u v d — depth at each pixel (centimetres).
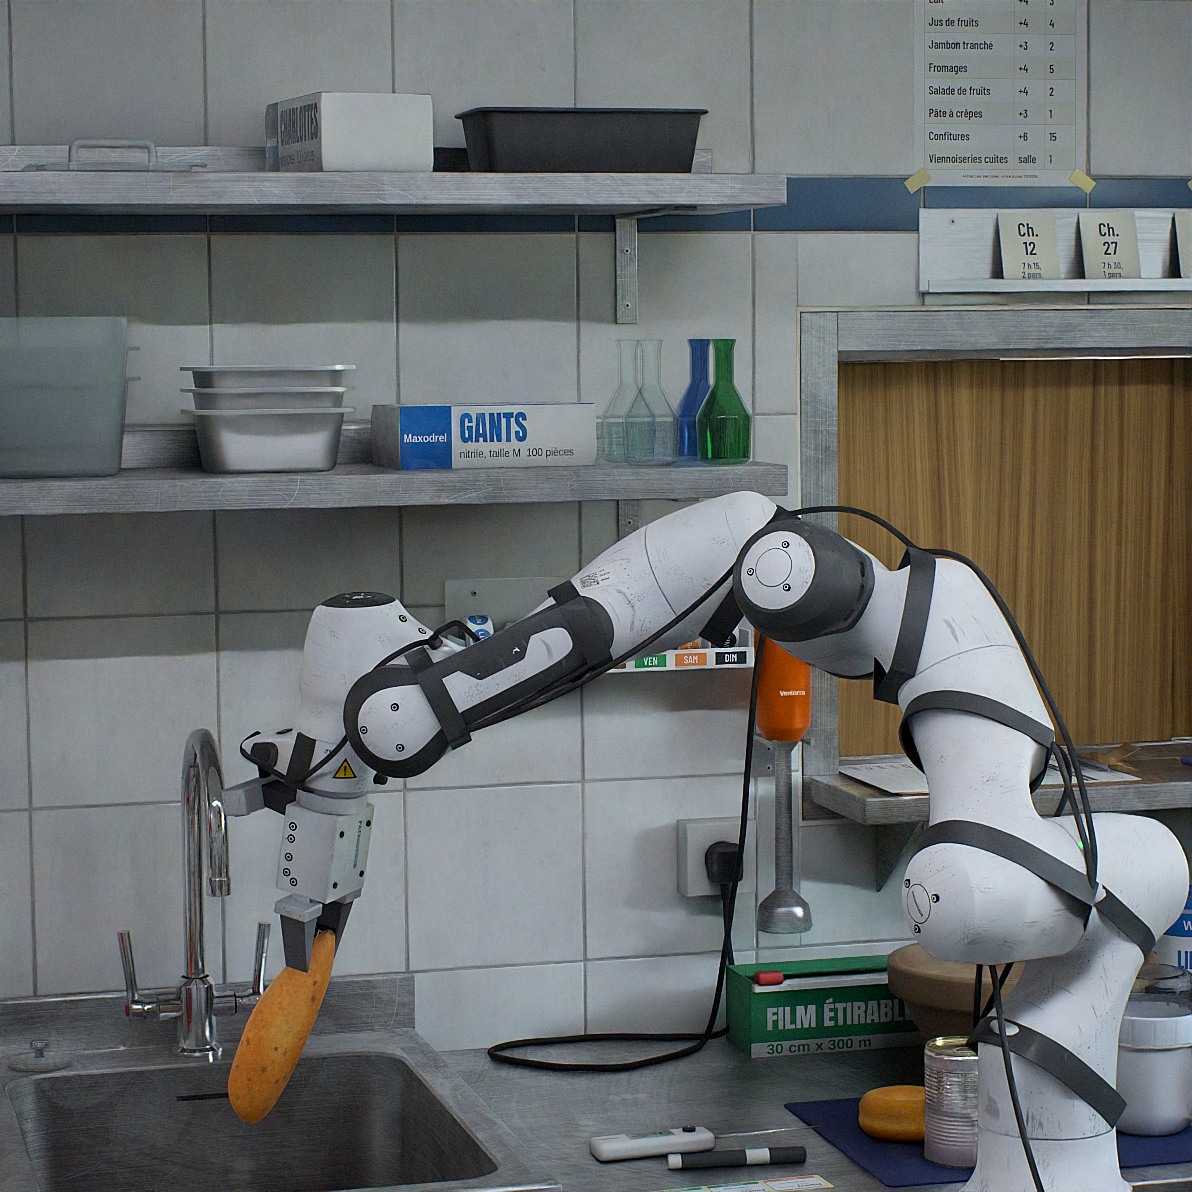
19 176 293.6
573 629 263.6
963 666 248.5
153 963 329.4
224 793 283.4
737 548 262.6
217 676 328.9
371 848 334.8
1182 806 340.8
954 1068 286.0
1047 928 239.2
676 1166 287.9
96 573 324.5
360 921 335.1
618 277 336.3
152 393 324.5
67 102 319.7
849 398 356.2
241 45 324.0
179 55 322.4
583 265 335.7
